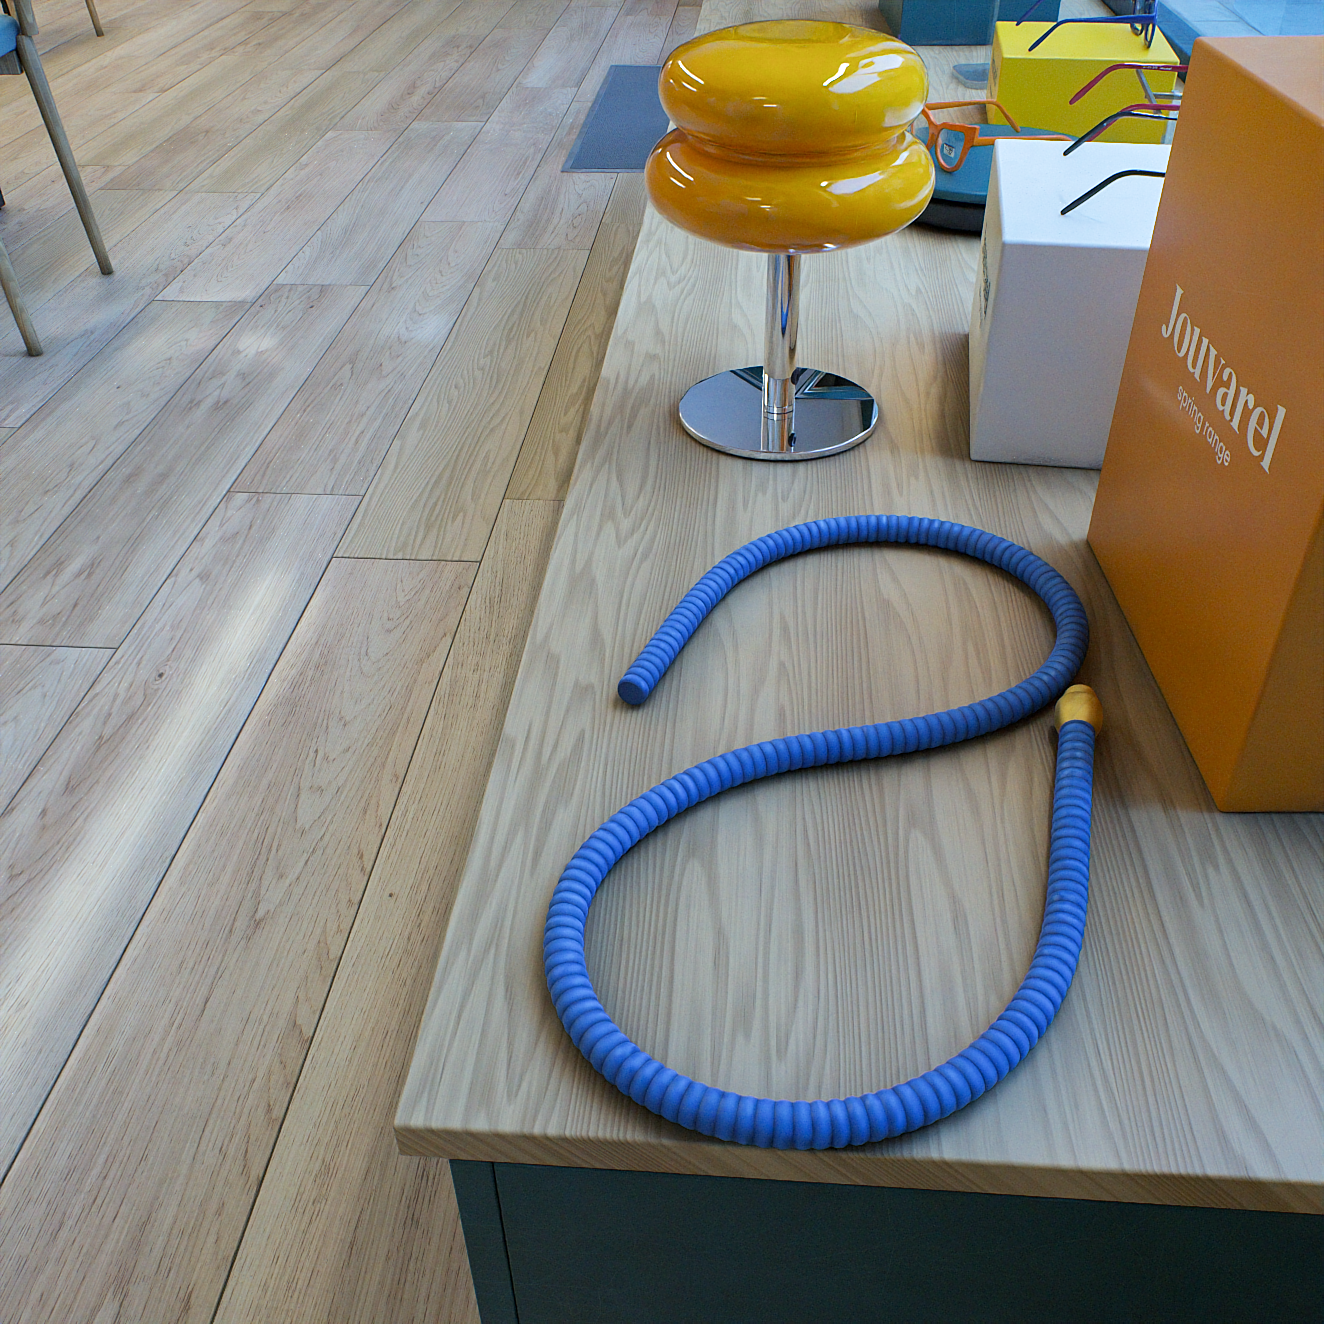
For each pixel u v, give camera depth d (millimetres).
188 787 1364
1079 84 1512
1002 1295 544
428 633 1584
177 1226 973
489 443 1982
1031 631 761
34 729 1445
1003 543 806
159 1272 944
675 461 934
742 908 591
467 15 4623
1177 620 687
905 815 638
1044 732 688
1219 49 636
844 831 630
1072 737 653
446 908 1224
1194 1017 540
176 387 2158
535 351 2256
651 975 561
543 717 703
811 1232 526
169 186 3046
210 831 1312
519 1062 526
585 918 580
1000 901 592
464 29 4430
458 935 580
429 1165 1010
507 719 702
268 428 2032
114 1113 1051
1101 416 891
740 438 946
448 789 1357
